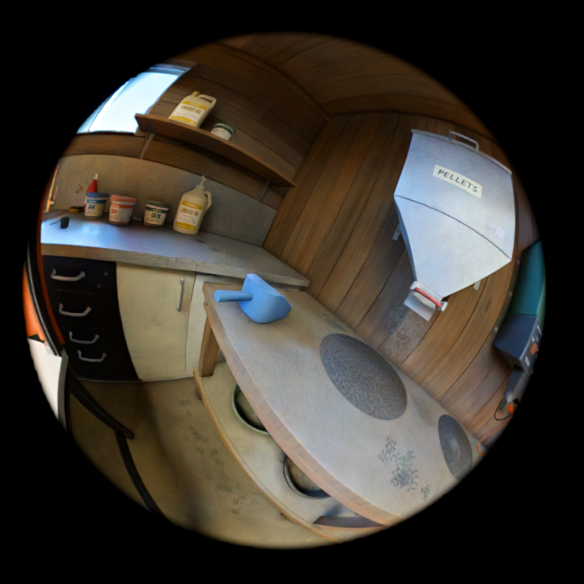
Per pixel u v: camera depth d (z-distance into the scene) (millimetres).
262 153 811
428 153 210
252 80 337
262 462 356
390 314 575
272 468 339
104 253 223
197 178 688
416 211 290
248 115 563
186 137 437
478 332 263
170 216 718
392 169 535
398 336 537
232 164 758
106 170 261
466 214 175
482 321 254
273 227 1191
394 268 575
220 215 925
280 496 210
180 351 621
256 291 393
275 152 853
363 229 683
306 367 338
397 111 362
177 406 609
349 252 737
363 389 320
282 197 1124
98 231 245
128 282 339
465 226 185
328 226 833
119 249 256
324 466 124
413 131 211
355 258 713
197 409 666
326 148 841
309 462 140
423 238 289
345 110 627
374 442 173
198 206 632
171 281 450
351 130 673
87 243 173
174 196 666
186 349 640
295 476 315
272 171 750
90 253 185
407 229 321
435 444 129
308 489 252
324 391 284
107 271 269
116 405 335
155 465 203
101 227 274
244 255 768
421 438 166
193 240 623
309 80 381
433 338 421
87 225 219
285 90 485
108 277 278
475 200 139
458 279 222
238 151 576
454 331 354
